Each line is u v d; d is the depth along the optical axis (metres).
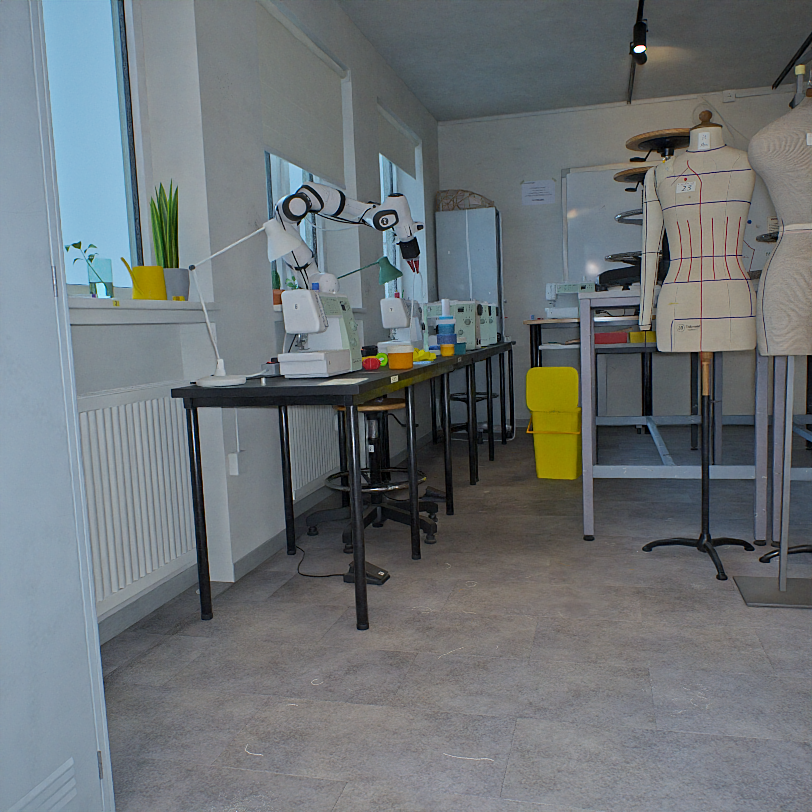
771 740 1.592
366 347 3.909
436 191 6.262
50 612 1.190
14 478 1.121
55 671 1.199
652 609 2.332
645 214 2.725
